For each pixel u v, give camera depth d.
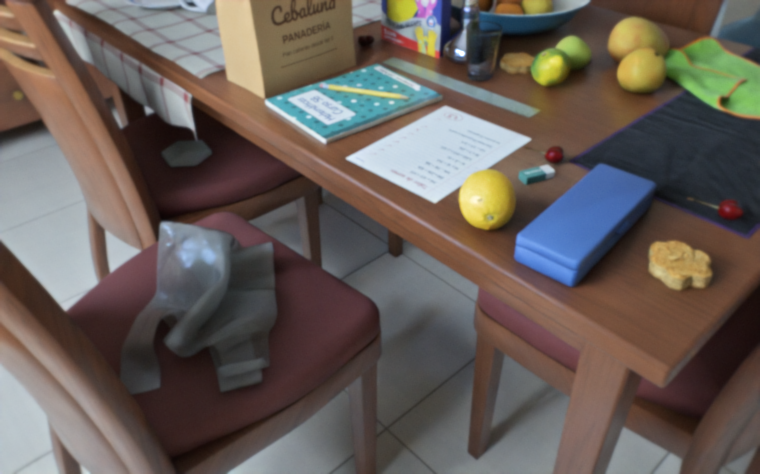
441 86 1.073
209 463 0.879
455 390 1.499
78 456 0.907
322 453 1.370
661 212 0.776
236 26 1.025
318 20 1.054
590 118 0.974
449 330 1.653
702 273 0.660
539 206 0.789
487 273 0.714
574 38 1.099
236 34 1.032
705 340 0.630
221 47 1.221
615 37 1.094
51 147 2.448
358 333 0.999
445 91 1.057
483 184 0.717
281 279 1.082
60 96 1.094
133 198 1.226
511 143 0.914
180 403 0.882
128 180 1.193
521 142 0.916
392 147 0.909
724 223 0.754
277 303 1.032
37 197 2.174
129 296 1.052
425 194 0.812
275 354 0.950
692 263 0.672
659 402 0.926
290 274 1.093
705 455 0.878
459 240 0.736
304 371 0.934
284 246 1.163
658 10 1.554
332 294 1.053
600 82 1.078
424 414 1.446
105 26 1.326
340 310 1.023
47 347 0.625
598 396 0.739
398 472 1.332
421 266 1.861
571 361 0.975
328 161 0.881
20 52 1.050
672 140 0.915
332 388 1.002
